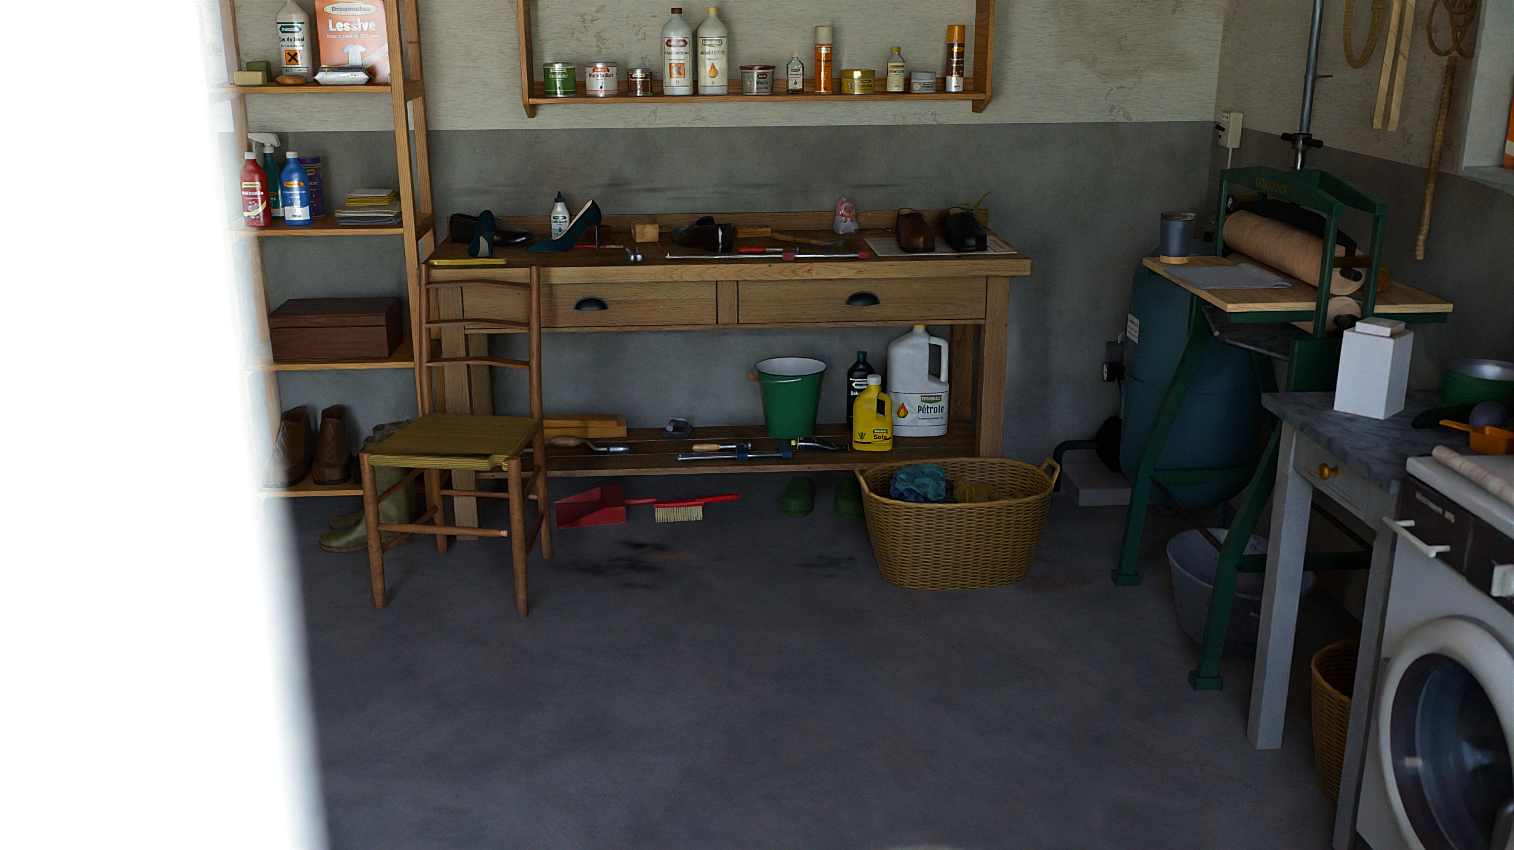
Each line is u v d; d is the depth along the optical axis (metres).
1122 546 3.843
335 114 4.348
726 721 3.142
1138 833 2.713
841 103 4.431
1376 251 2.973
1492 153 2.711
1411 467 2.289
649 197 4.485
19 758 0.117
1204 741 3.045
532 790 2.874
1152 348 3.934
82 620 0.130
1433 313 3.059
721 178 4.480
